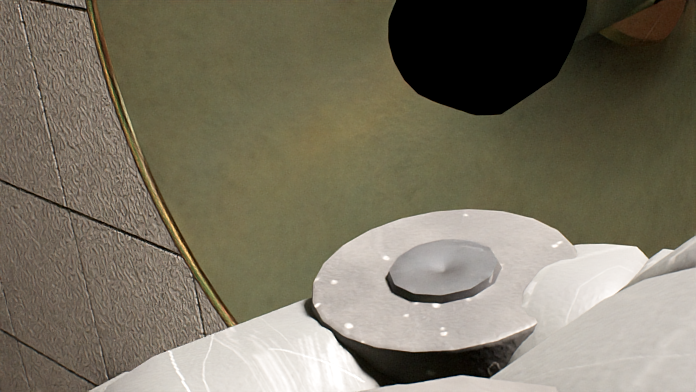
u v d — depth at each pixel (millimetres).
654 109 444
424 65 407
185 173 525
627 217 440
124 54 517
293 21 504
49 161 1956
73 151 1885
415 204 498
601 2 434
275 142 515
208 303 1749
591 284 80
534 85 412
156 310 1872
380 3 497
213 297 521
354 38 502
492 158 488
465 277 84
